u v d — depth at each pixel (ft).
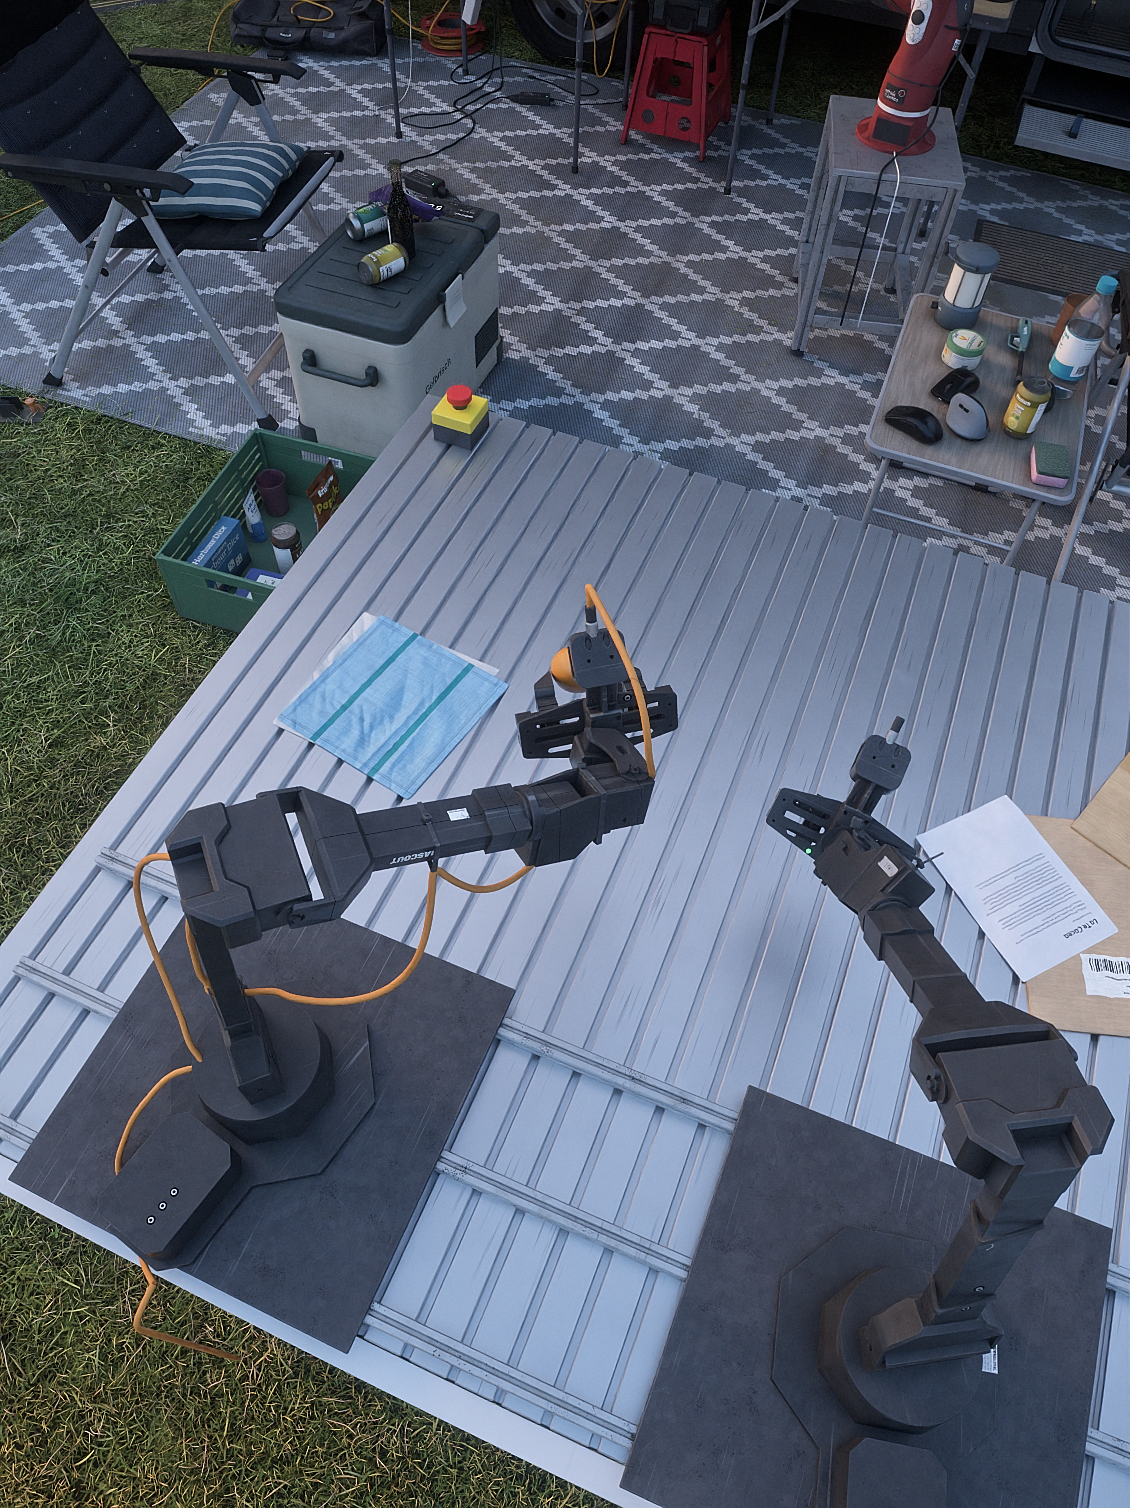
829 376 9.833
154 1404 5.025
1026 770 4.405
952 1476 2.898
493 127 12.470
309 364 8.173
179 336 9.910
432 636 4.727
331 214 11.226
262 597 7.348
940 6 7.885
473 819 2.646
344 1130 3.378
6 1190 3.349
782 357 9.977
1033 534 8.691
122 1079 3.475
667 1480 2.880
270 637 4.725
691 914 3.982
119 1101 3.434
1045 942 3.938
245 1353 5.169
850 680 4.704
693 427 9.332
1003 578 5.045
